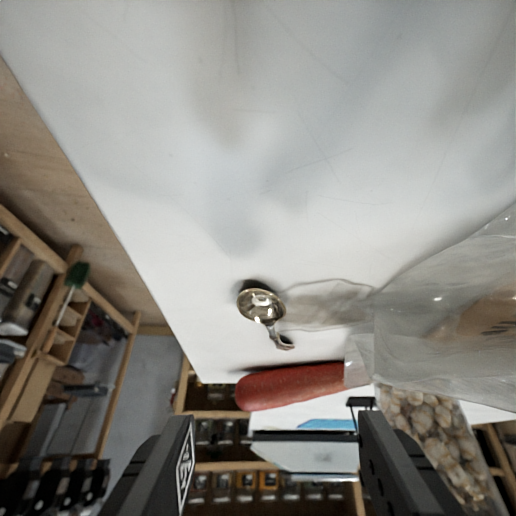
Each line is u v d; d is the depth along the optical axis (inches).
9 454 70.29
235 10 2.80
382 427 3.65
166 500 3.11
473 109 3.61
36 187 48.85
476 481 11.96
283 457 40.69
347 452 41.57
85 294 64.62
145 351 95.09
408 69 3.22
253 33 2.93
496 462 91.17
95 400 86.12
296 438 42.06
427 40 3.03
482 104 3.57
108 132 3.78
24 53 3.12
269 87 3.33
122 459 80.59
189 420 3.89
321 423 34.76
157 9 2.80
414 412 13.04
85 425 82.89
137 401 87.70
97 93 3.40
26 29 2.96
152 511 2.78
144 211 4.97
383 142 3.93
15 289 48.44
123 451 81.44
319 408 25.21
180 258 6.16
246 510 79.11
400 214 5.09
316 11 2.81
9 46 3.08
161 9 2.80
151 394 89.23
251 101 3.45
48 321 53.39
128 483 3.20
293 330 9.82
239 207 4.90
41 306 55.98
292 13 2.82
